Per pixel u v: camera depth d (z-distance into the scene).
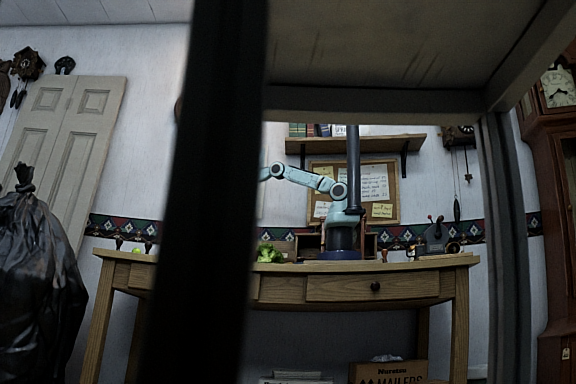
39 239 1.677
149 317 0.163
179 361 0.152
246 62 0.230
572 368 1.089
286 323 1.847
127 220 2.359
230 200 0.190
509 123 0.511
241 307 0.161
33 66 2.985
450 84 0.554
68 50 3.165
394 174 2.141
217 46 0.239
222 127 0.218
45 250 1.634
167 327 0.160
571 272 1.378
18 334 1.385
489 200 0.479
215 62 0.233
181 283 0.171
